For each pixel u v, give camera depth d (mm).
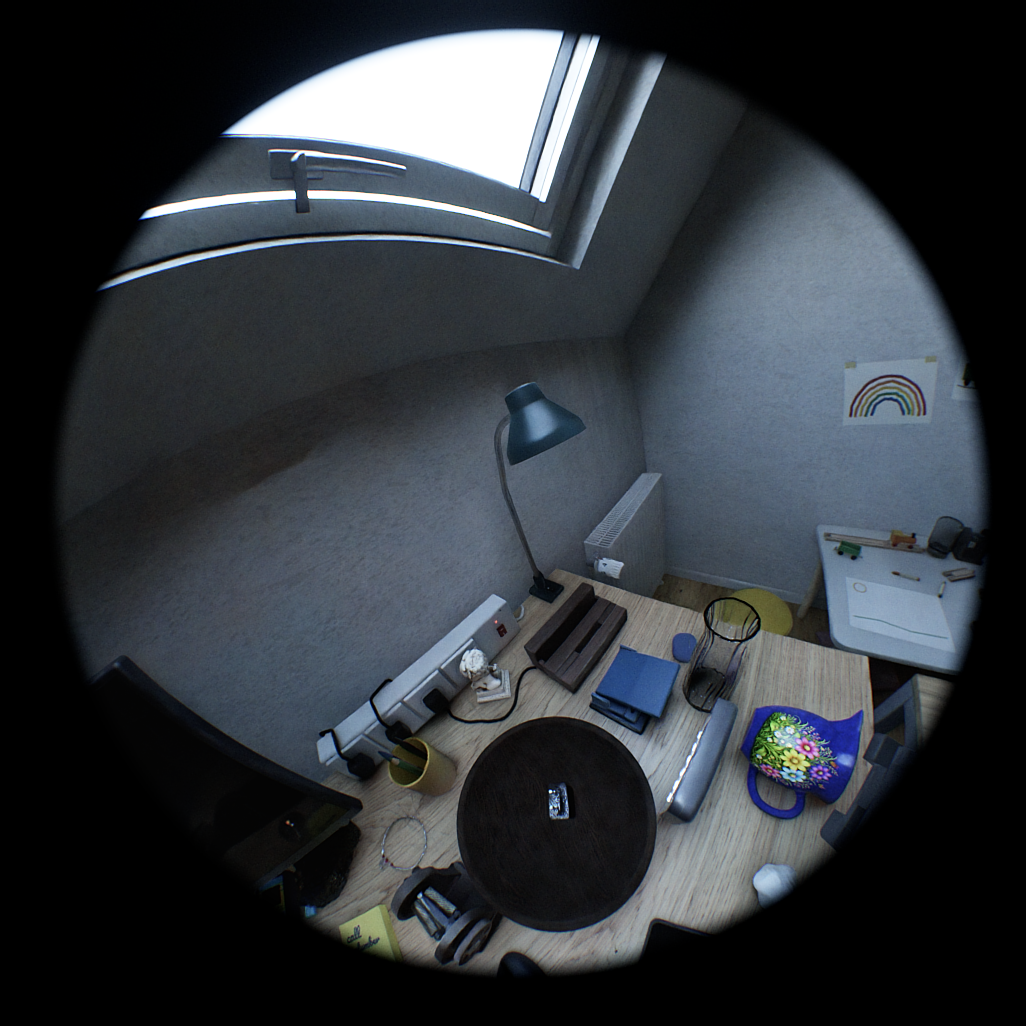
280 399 281
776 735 178
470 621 505
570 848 190
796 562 861
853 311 390
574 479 794
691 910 98
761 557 984
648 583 1104
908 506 454
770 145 274
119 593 147
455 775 314
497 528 600
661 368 941
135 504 165
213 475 236
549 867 172
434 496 483
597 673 424
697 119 249
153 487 181
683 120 245
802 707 227
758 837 132
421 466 458
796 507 788
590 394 816
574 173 336
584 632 470
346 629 382
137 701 74
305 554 334
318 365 294
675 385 938
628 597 559
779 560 921
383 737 343
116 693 64
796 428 681
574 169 328
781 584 950
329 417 339
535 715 386
